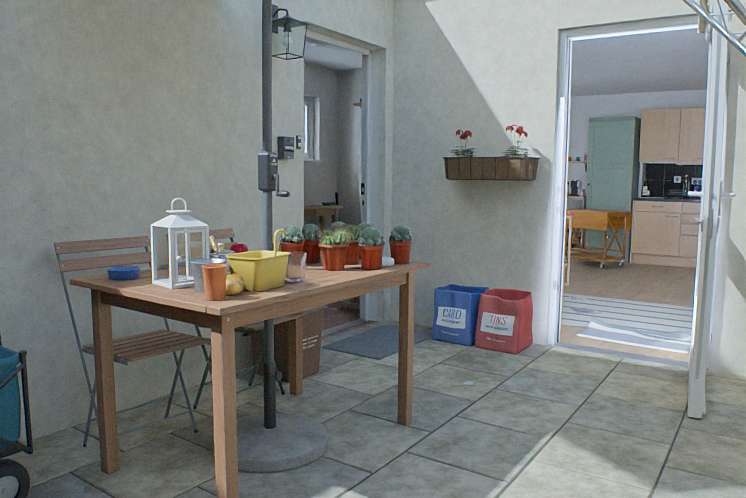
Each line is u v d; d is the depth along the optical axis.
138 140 2.761
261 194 3.452
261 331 3.075
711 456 2.342
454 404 2.925
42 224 2.416
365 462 2.307
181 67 2.928
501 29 3.989
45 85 2.381
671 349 3.881
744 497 2.019
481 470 2.247
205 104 3.069
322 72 6.893
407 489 2.103
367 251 2.365
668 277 6.952
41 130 2.383
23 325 2.378
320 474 2.206
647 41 5.347
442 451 2.408
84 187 2.558
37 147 2.375
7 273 2.312
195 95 3.012
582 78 7.366
